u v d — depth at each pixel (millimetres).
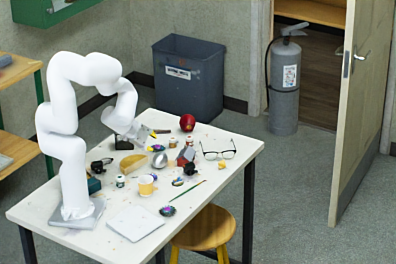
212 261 3754
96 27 5007
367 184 4342
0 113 4315
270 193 4283
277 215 4093
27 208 2657
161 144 3024
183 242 2890
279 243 3873
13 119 4503
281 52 4579
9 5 4211
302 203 4189
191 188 2753
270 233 3951
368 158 4409
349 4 3330
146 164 2915
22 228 2665
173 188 2765
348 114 3659
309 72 5710
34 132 4714
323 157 4618
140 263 2396
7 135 4284
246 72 4977
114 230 2532
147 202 2688
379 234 3914
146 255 2421
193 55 5110
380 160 4573
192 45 5078
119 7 5178
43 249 3844
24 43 4414
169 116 3257
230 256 3787
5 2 4175
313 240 3888
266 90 4761
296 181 4388
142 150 2782
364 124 4080
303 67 5792
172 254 3219
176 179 2787
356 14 3380
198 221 3013
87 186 2569
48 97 4750
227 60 5020
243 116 5102
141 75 5516
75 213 2549
